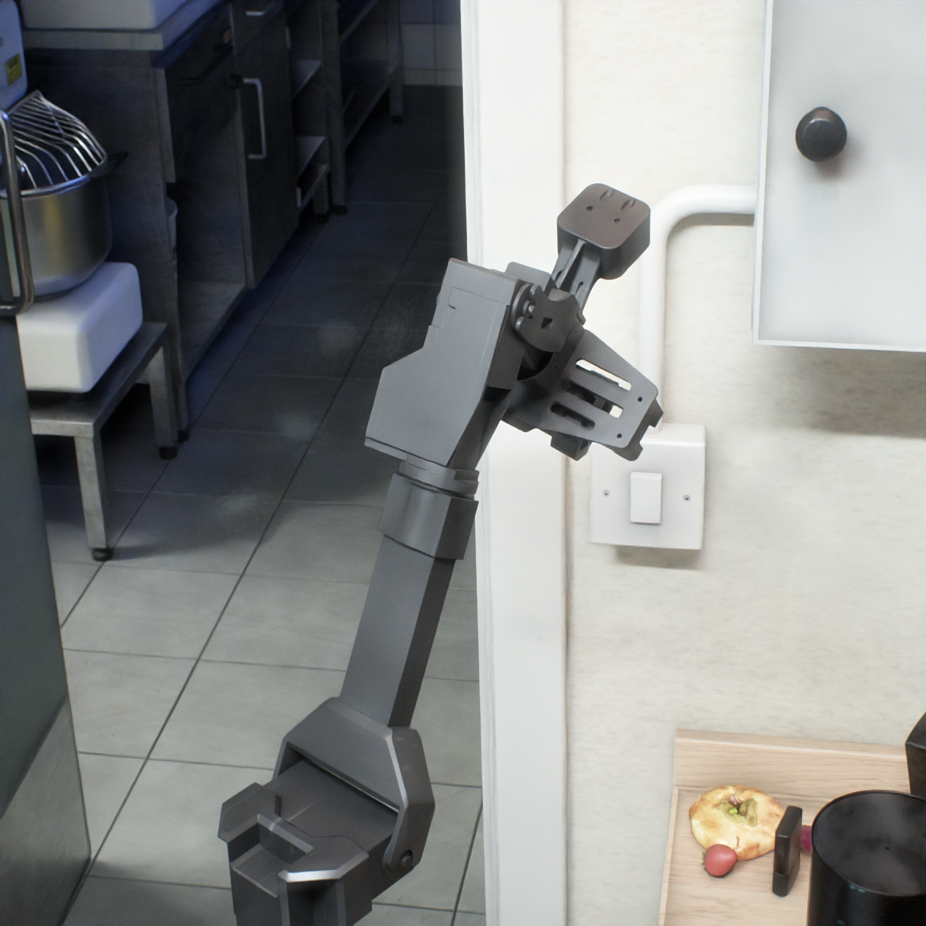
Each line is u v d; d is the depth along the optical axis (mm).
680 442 1396
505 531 1479
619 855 1616
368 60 6210
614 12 1302
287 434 4268
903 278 1215
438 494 1034
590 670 1540
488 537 1500
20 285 2468
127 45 3843
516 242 1372
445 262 5161
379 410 1047
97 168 3658
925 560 1443
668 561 1483
